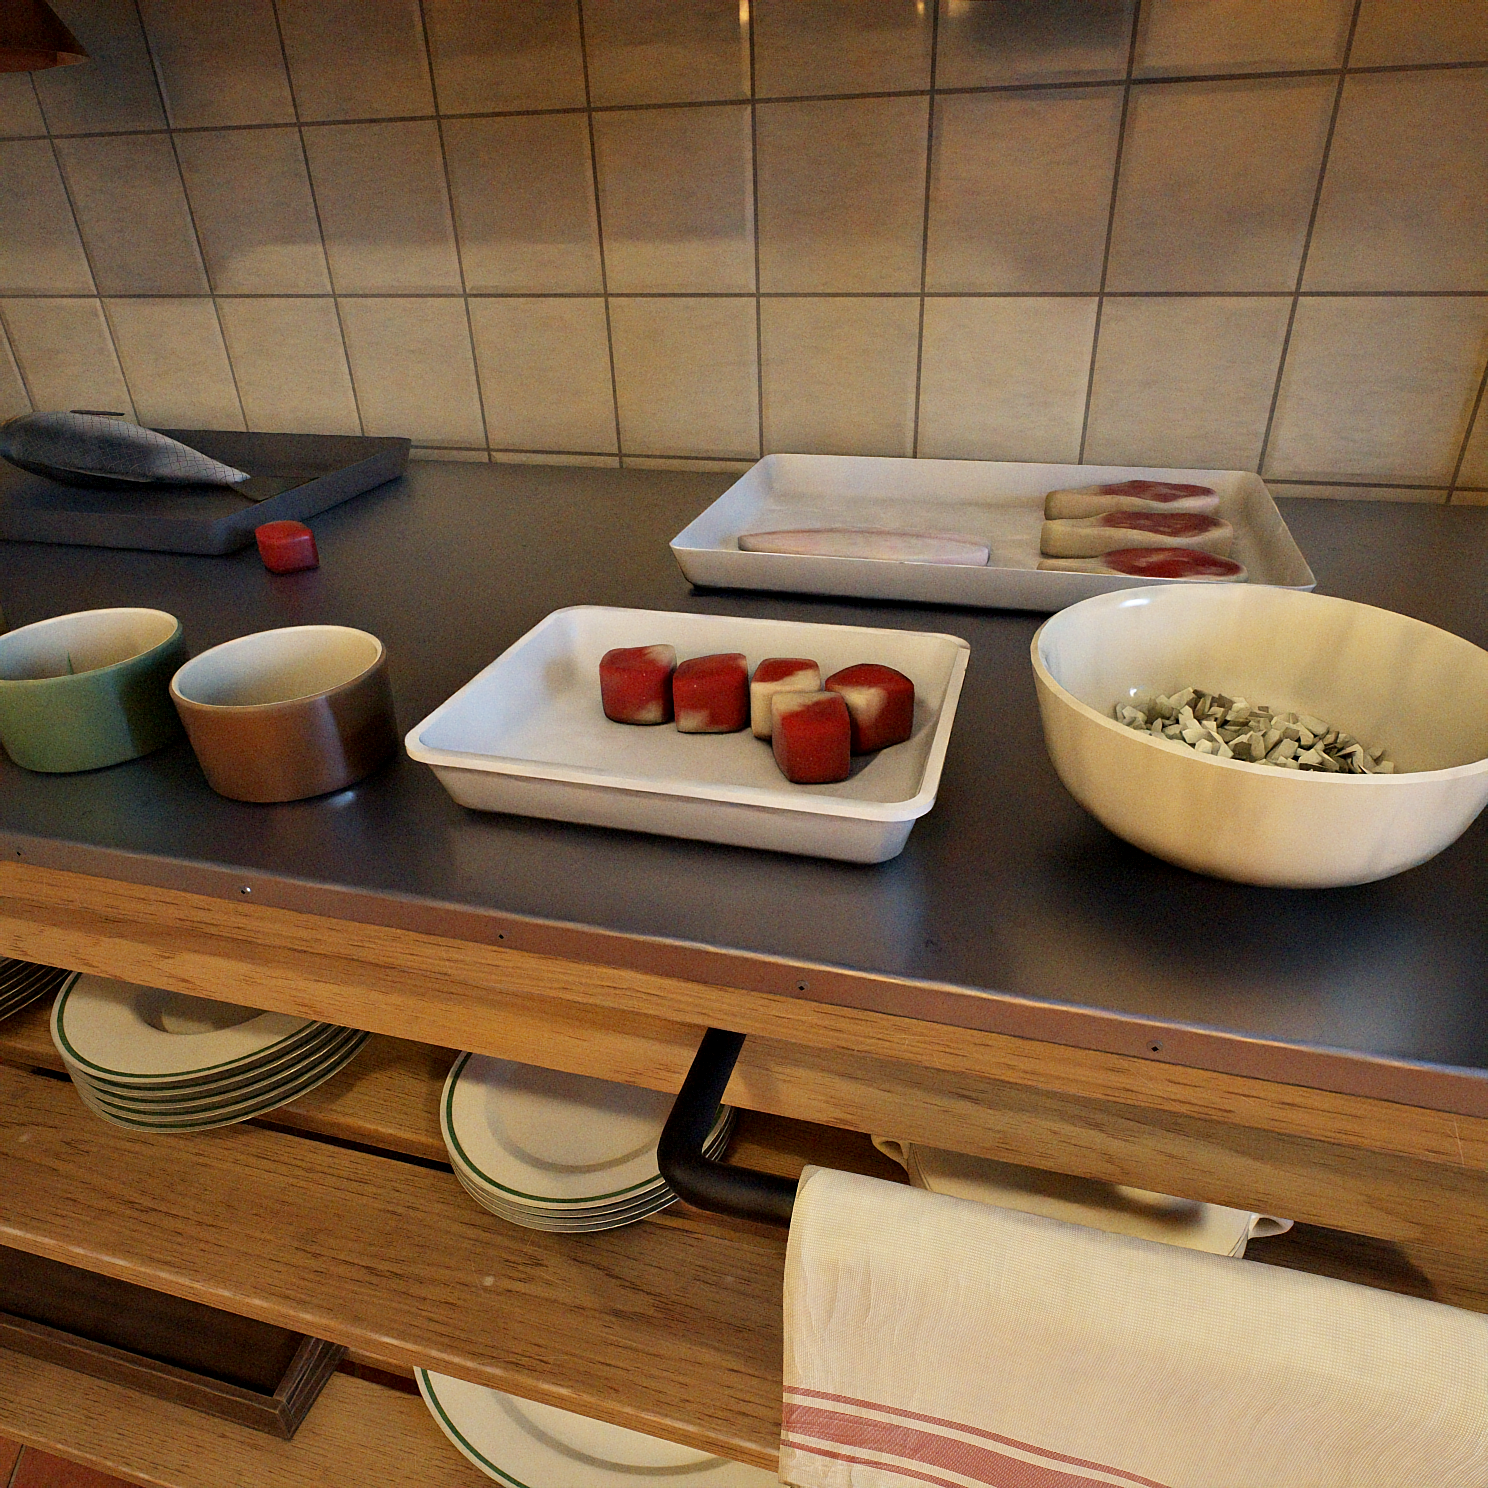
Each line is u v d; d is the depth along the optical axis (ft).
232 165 2.906
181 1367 3.034
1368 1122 1.009
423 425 3.131
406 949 1.279
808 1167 1.121
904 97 2.390
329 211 2.893
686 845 1.305
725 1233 3.316
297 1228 2.262
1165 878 1.217
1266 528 2.162
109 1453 2.858
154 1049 2.377
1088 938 1.127
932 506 2.551
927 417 2.717
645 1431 1.927
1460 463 2.435
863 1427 1.212
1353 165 2.225
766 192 2.565
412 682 1.755
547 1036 1.512
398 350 3.036
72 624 1.653
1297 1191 1.265
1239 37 2.175
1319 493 2.548
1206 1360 0.986
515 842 1.322
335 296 3.009
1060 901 1.185
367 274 2.950
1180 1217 1.877
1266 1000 1.036
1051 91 2.308
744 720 1.543
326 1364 2.995
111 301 3.221
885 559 2.097
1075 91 2.296
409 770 1.492
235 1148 2.455
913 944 1.127
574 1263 2.170
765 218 2.594
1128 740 1.048
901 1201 1.080
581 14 2.489
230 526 2.345
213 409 3.308
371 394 3.129
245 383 3.231
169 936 1.649
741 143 2.528
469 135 2.693
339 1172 2.387
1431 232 2.243
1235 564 1.917
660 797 1.249
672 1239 2.212
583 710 1.630
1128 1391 1.046
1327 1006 1.027
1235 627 1.401
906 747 1.496
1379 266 2.297
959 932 1.142
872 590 1.984
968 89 2.348
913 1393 1.150
